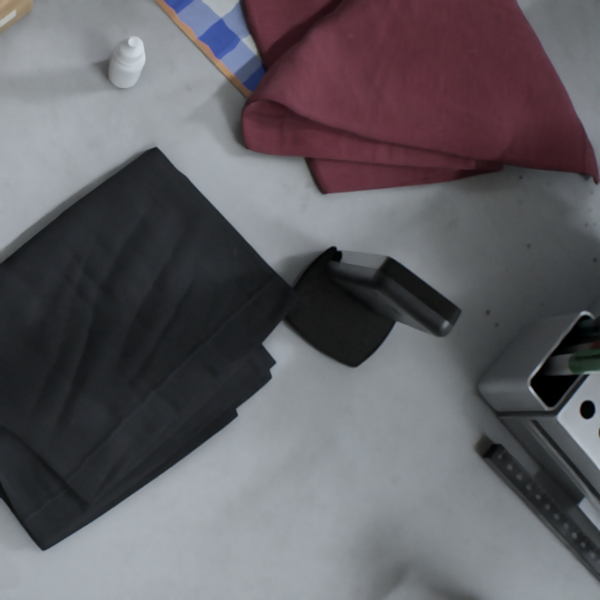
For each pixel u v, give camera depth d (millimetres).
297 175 642
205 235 633
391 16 627
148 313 622
